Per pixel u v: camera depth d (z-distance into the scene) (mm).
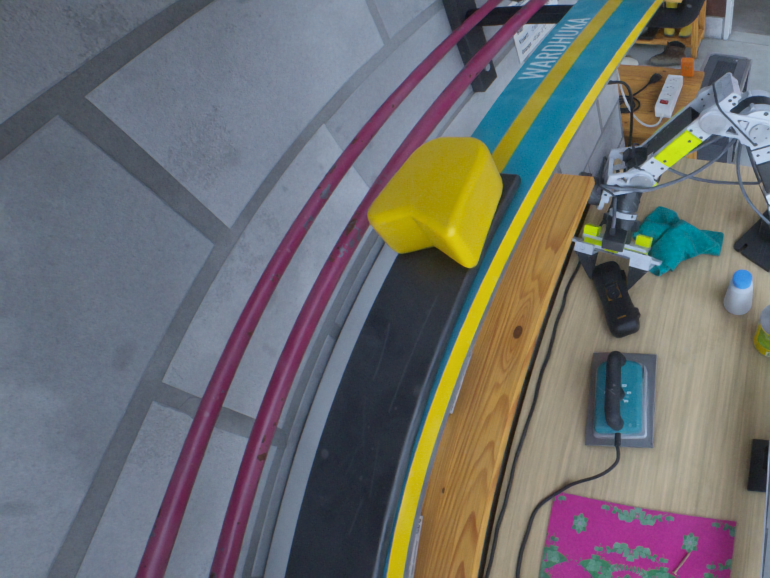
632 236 975
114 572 95
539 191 266
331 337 327
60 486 78
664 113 1312
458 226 190
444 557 411
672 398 832
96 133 92
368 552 136
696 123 685
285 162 242
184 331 165
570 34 365
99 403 104
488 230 226
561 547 664
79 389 93
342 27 259
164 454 142
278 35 197
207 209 176
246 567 194
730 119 674
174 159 142
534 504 698
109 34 85
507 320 580
